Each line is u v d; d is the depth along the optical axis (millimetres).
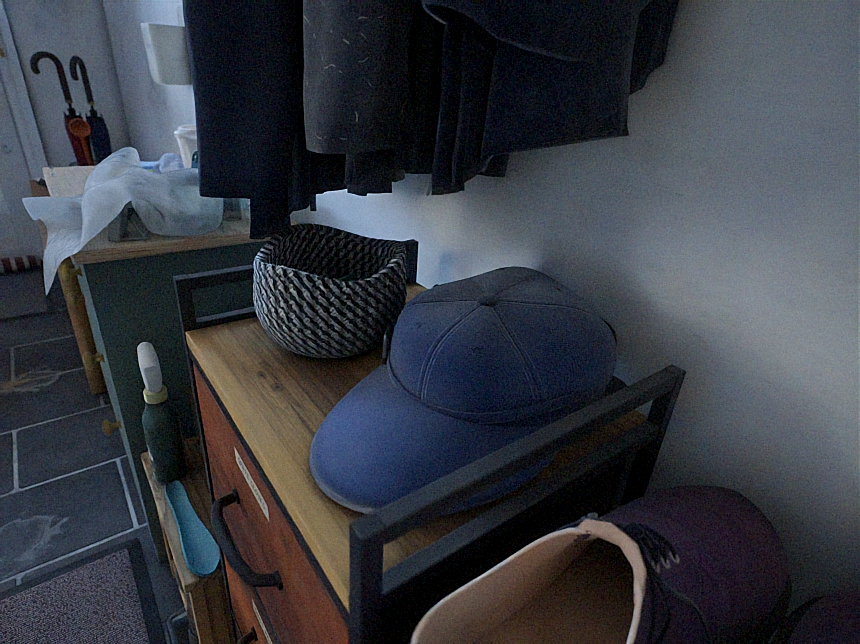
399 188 695
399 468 327
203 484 839
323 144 353
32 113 2206
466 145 322
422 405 362
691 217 387
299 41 413
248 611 578
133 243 786
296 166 453
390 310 462
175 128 1665
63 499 1186
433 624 250
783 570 334
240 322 532
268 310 440
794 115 323
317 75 344
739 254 365
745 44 336
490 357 349
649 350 440
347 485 321
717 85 354
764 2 323
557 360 354
